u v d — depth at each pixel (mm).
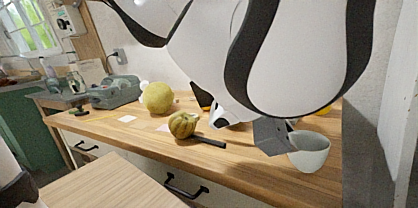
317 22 107
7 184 285
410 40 474
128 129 754
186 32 207
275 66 122
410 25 491
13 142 1917
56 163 2006
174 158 516
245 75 133
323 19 107
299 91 127
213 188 517
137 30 380
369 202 857
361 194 861
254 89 136
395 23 628
